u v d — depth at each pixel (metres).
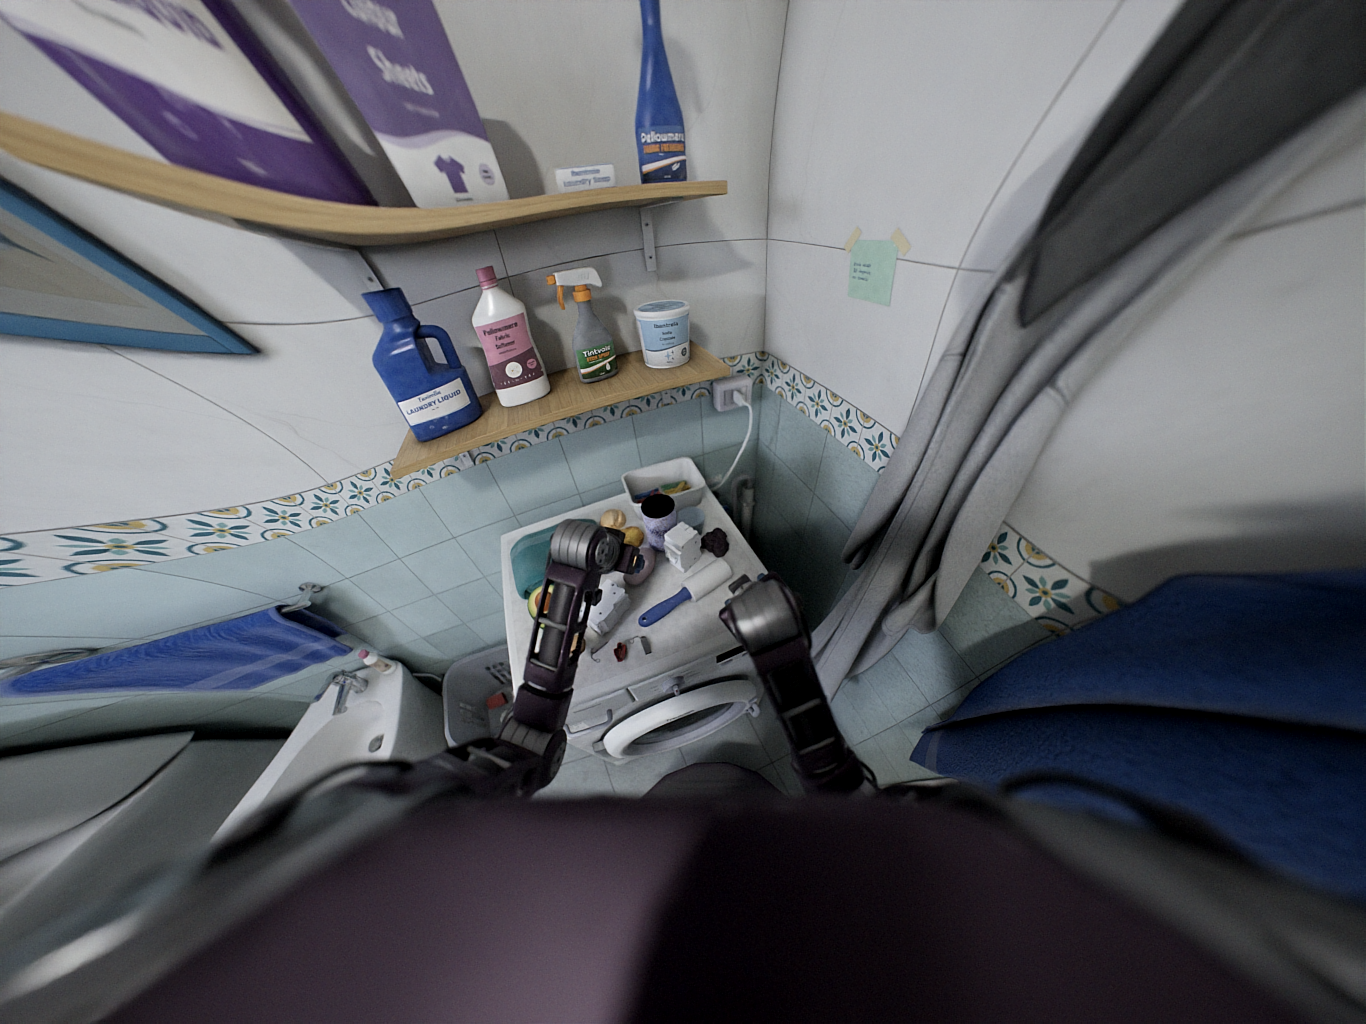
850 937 0.069
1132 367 0.291
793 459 0.987
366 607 0.937
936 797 0.164
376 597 0.931
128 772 0.903
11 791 0.834
